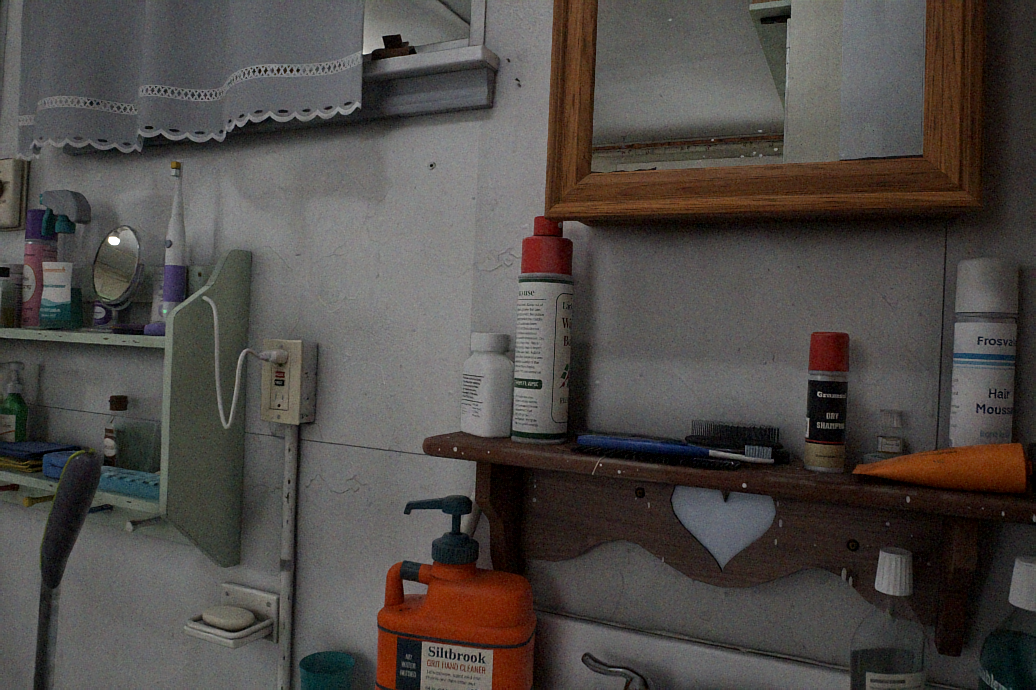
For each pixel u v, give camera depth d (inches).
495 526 33.78
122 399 46.24
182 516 39.70
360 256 40.26
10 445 47.13
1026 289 27.49
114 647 48.31
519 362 32.53
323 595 41.04
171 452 38.92
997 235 27.92
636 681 29.97
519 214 36.34
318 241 41.47
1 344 53.89
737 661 30.91
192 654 45.25
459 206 37.74
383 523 39.42
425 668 31.60
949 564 25.54
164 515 38.87
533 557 34.98
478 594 31.48
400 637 31.92
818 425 27.57
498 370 33.44
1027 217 27.50
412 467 38.70
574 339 35.07
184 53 42.34
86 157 50.06
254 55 38.60
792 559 30.18
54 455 44.26
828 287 30.46
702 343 32.58
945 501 23.93
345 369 40.57
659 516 32.51
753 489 26.51
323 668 39.48
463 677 31.24
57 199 46.11
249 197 43.68
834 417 27.38
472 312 37.35
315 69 39.66
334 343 40.91
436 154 38.35
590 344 34.74
